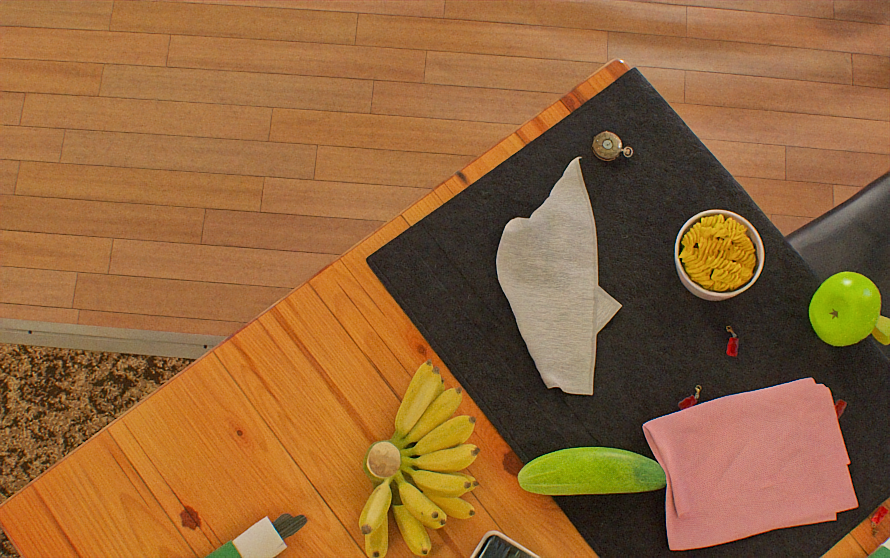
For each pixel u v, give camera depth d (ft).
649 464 5.103
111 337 7.906
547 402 5.300
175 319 7.959
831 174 8.273
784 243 5.497
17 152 8.251
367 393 5.315
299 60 8.446
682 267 5.447
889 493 5.207
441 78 8.421
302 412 5.290
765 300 5.429
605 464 5.069
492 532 4.996
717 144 8.319
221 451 5.241
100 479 5.202
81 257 8.061
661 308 5.415
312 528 5.161
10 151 8.252
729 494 5.178
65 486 5.191
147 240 8.099
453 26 8.525
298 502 5.189
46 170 8.218
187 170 8.228
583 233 5.473
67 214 8.138
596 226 5.510
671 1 8.598
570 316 5.390
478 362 5.343
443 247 5.476
